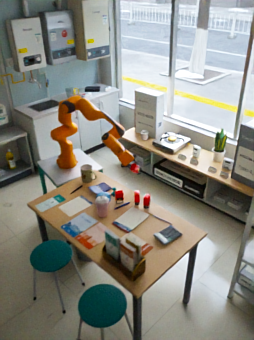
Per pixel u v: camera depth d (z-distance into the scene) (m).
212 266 2.728
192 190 3.459
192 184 3.423
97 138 4.390
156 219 2.147
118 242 1.715
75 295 2.495
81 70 4.284
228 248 2.904
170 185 3.740
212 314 2.338
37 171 4.073
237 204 3.252
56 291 2.527
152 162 3.780
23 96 3.810
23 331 2.236
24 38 3.404
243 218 3.140
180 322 2.288
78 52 3.979
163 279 2.620
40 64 3.661
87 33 3.778
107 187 2.455
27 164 3.998
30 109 3.721
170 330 2.237
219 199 3.356
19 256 2.846
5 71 3.551
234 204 3.253
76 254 2.865
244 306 2.389
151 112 3.757
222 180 3.116
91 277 2.645
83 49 3.885
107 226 2.093
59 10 3.617
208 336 2.193
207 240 2.996
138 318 1.842
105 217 2.170
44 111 3.659
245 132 2.825
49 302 2.441
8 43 3.435
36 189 3.734
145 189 3.713
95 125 4.269
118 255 1.766
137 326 1.879
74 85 4.295
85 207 2.263
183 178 3.513
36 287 2.560
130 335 2.209
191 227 2.075
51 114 3.671
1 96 3.609
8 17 3.328
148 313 2.355
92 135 4.299
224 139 3.294
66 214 2.200
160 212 2.209
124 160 2.397
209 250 2.888
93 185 2.462
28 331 2.236
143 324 2.279
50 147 3.862
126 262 1.715
